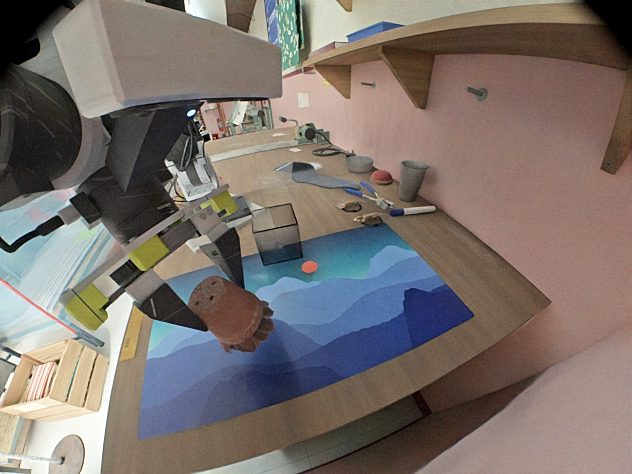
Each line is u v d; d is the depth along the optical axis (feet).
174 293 0.453
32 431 2.342
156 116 0.211
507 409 0.867
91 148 0.241
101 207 0.333
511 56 0.700
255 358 0.838
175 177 1.184
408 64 1.103
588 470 0.213
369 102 1.988
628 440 0.193
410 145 1.703
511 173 0.994
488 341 0.835
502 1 0.573
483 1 0.644
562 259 0.859
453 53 0.949
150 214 0.391
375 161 2.310
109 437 0.592
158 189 0.409
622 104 0.310
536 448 0.398
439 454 0.834
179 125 0.272
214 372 0.796
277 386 0.760
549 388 0.724
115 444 0.578
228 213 0.635
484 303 0.977
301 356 0.841
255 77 0.229
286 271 1.178
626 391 0.299
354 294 1.050
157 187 0.407
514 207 1.049
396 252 1.257
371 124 2.114
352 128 2.515
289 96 4.660
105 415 2.805
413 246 1.299
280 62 0.261
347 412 0.693
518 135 0.870
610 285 0.652
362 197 1.777
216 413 0.689
